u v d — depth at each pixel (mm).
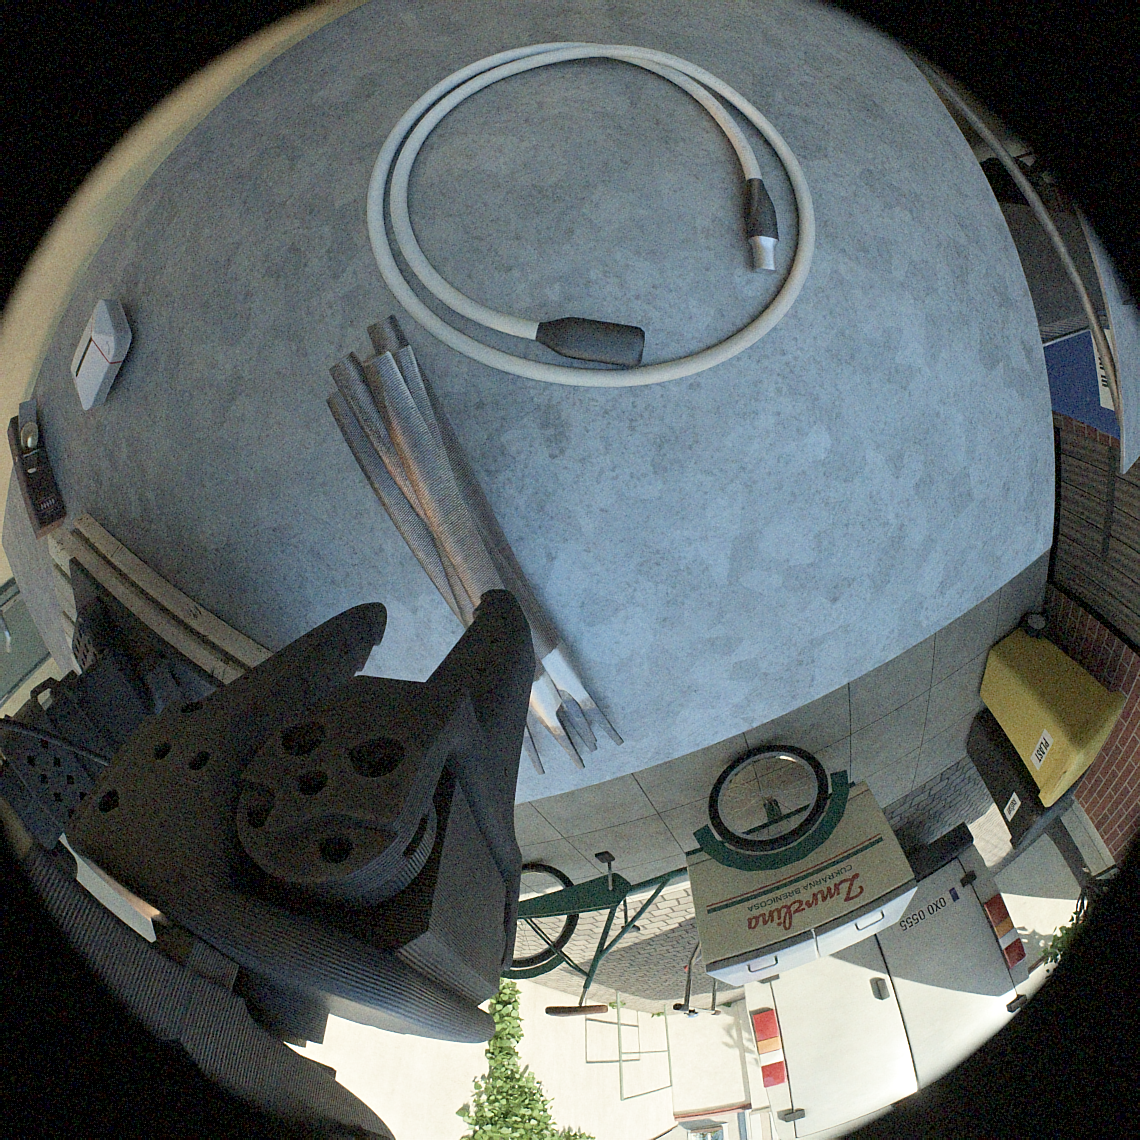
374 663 189
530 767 217
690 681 192
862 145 85
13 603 301
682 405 142
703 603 175
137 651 138
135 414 133
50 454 132
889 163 87
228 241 105
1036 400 124
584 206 112
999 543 160
